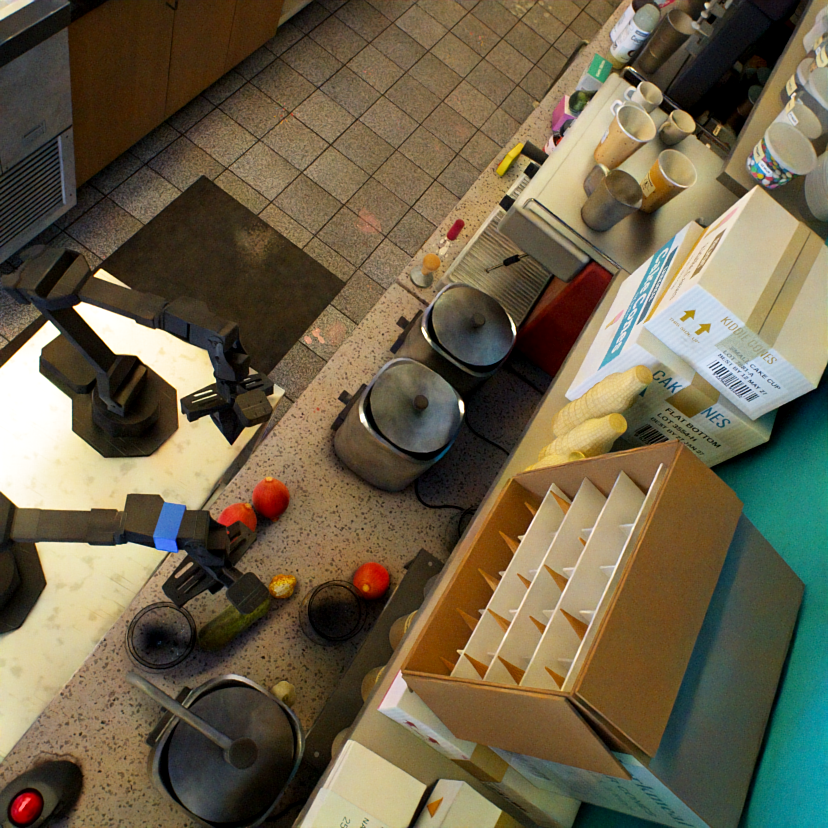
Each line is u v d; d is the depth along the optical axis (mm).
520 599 900
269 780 1120
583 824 954
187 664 1338
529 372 1852
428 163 3238
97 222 2590
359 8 3447
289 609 1436
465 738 859
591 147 1627
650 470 849
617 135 1535
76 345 1345
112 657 1300
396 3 3548
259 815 1111
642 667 682
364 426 1414
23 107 1932
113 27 2097
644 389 1167
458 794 888
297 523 1504
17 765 1196
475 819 884
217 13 2545
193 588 1127
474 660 814
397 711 923
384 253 2975
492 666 789
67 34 1895
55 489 1469
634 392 1085
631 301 1272
